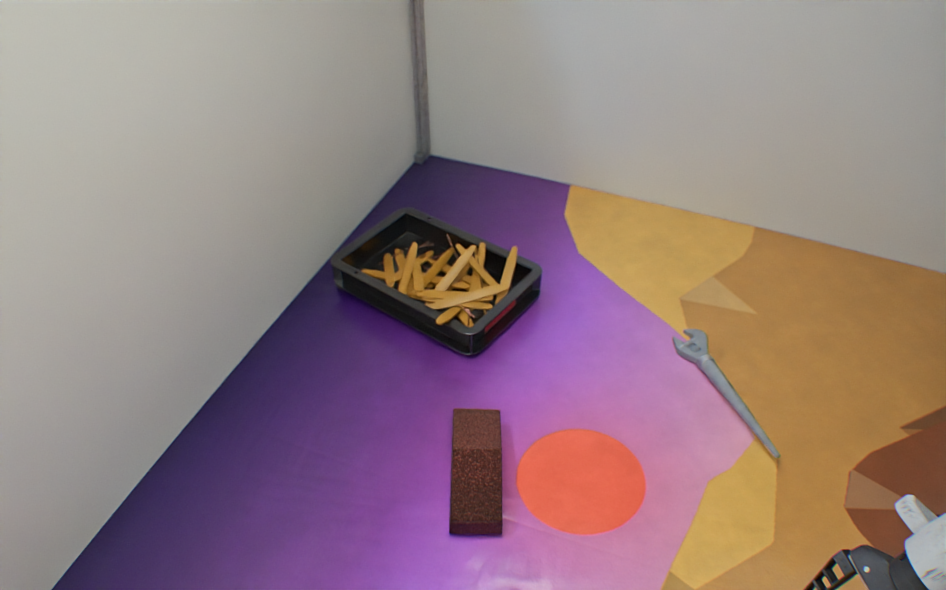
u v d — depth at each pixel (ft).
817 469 3.256
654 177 4.703
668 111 4.393
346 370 3.768
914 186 4.036
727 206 4.620
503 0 4.365
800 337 3.889
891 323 3.952
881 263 4.344
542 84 4.611
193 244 3.245
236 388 3.682
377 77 4.416
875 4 3.547
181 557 2.981
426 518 3.130
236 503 3.184
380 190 4.839
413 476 3.291
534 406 3.581
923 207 4.085
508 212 4.754
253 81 3.342
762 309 4.057
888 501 3.106
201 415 3.553
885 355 3.773
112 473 3.074
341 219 4.453
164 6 2.706
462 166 5.163
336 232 4.436
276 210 3.791
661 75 4.273
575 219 4.692
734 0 3.842
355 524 3.110
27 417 2.565
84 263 2.671
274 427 3.499
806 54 3.858
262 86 3.414
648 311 4.060
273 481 3.272
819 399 3.565
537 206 4.800
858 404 3.531
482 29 4.535
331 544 3.038
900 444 3.336
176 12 2.773
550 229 4.617
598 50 4.331
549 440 3.428
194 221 3.213
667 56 4.188
